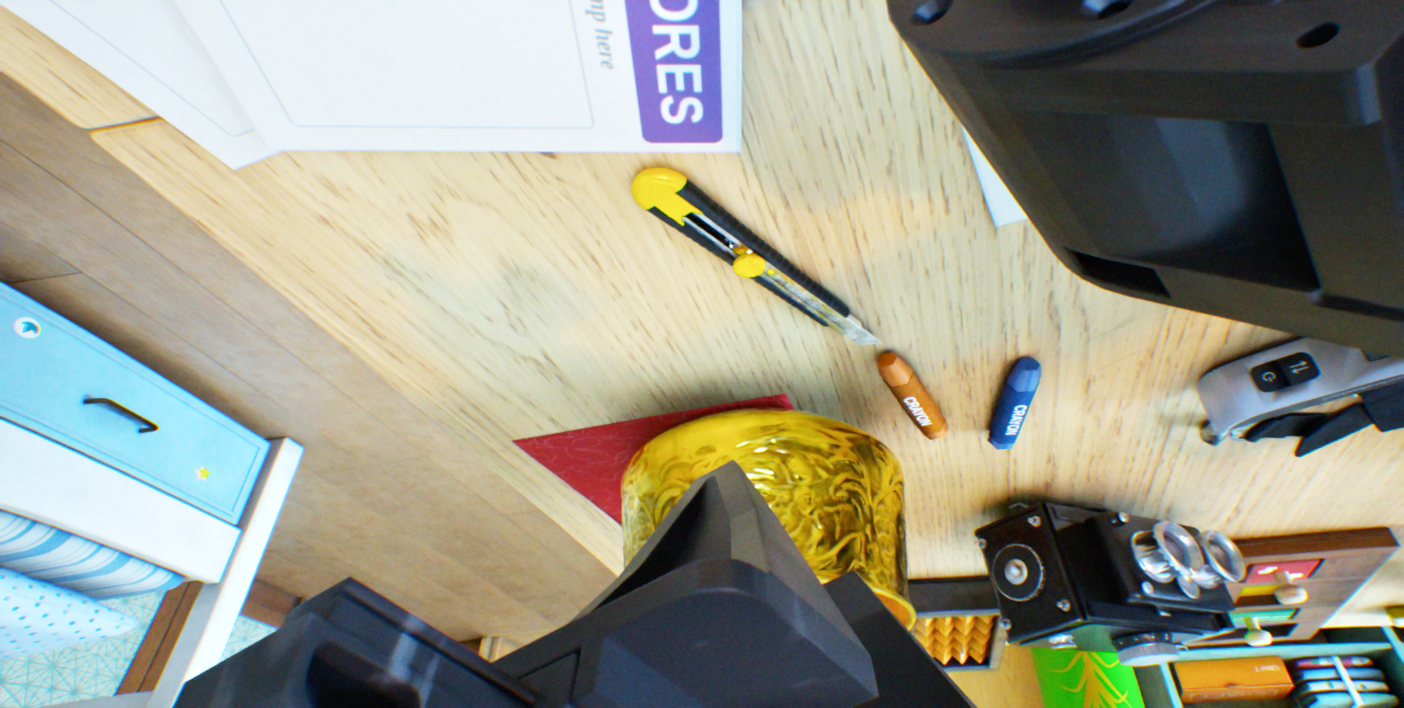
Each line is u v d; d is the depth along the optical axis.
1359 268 0.101
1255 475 0.514
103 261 1.404
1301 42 0.080
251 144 0.282
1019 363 0.396
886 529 0.393
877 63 0.261
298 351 1.630
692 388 0.422
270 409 1.814
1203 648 2.731
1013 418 0.426
